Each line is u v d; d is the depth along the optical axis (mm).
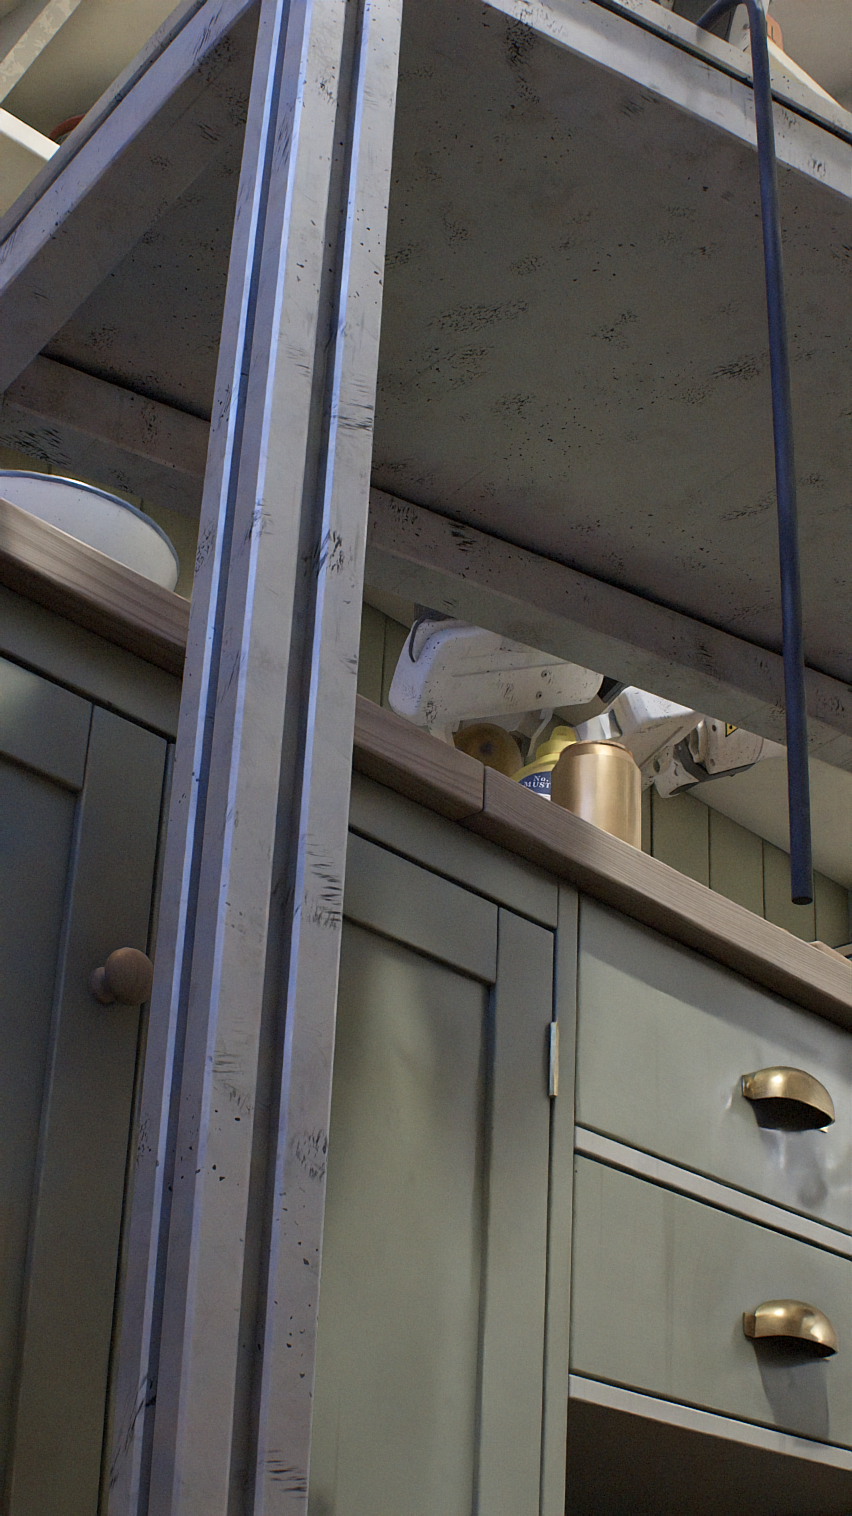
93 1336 1167
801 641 777
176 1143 647
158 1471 591
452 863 1492
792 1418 1598
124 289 1105
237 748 680
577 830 1565
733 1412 1549
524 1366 1405
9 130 1629
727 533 1272
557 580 1295
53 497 1344
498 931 1510
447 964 1467
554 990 1536
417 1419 1332
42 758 1259
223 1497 587
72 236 1013
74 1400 1145
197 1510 582
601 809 1694
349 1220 1339
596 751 1717
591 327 1118
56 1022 1214
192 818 692
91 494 1354
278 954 669
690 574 1310
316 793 689
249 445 737
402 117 992
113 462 1169
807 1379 1624
